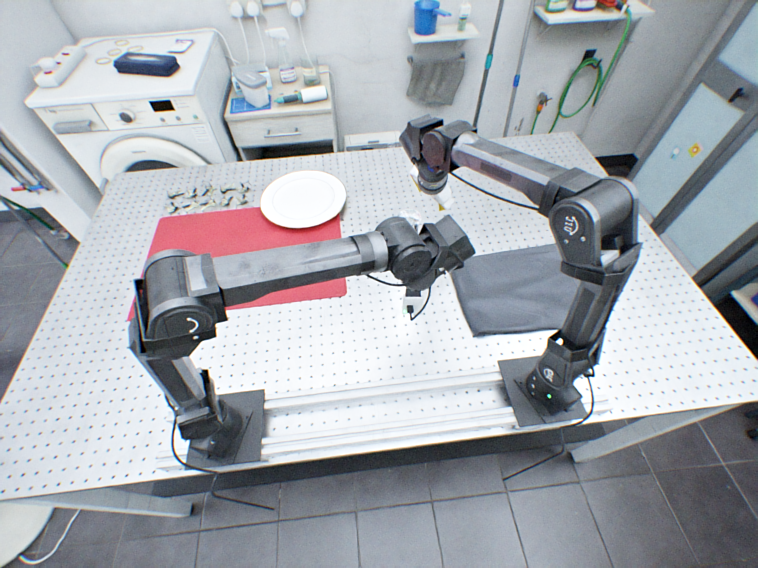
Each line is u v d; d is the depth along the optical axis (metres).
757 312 1.440
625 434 1.109
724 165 1.470
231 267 0.374
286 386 0.757
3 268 2.113
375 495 1.380
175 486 1.207
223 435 0.623
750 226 1.399
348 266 0.422
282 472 1.223
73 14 1.525
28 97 1.329
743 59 1.363
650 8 1.742
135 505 1.050
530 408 0.681
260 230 1.030
